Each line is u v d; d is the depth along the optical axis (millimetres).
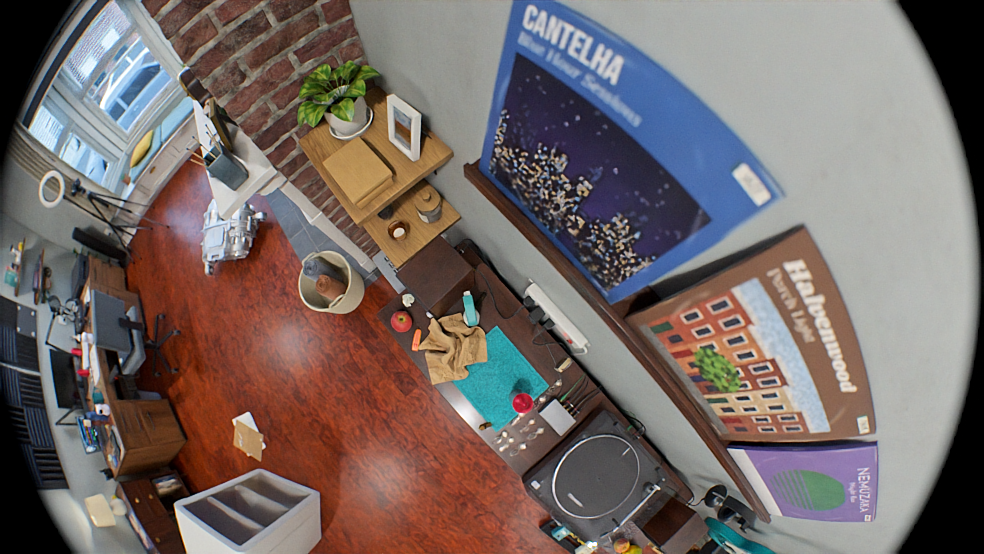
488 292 1023
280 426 1564
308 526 1210
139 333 1239
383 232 1005
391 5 387
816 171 123
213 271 1746
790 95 109
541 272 781
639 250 337
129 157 1617
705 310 299
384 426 1606
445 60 421
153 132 1708
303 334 1722
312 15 434
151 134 1647
